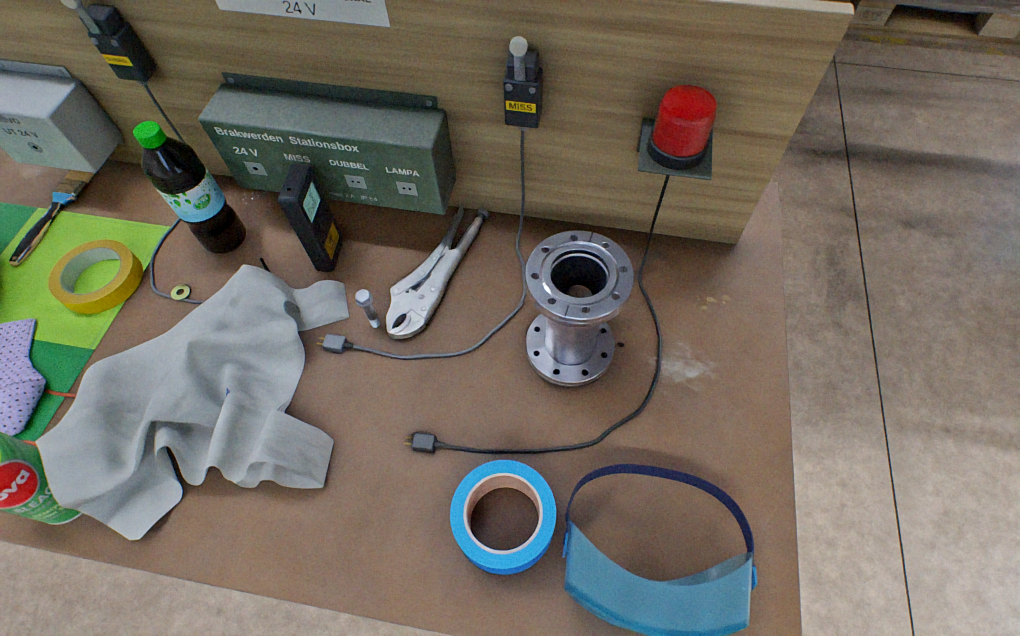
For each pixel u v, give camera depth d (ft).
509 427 2.245
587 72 2.043
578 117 2.219
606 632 1.888
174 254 2.685
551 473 2.153
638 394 2.310
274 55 2.226
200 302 2.534
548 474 2.151
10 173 2.957
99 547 2.035
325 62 2.211
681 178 2.392
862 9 7.880
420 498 2.111
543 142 2.359
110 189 2.895
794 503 2.092
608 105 2.147
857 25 8.073
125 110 2.646
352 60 2.181
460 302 2.538
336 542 2.037
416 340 2.444
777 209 2.790
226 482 2.147
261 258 2.655
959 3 7.588
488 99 2.223
